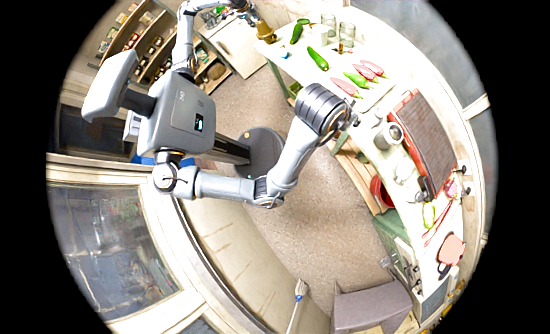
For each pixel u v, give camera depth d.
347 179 1.221
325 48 0.509
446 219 0.259
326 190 1.279
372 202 0.993
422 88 0.296
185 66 0.379
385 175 0.416
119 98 0.157
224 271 0.760
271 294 0.889
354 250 1.129
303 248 1.300
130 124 0.313
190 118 0.402
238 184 0.405
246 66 1.432
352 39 0.461
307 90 0.181
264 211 1.459
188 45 0.348
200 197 0.380
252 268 0.982
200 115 0.448
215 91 1.821
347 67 0.472
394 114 0.345
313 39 0.531
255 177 1.231
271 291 0.918
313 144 0.229
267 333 0.498
